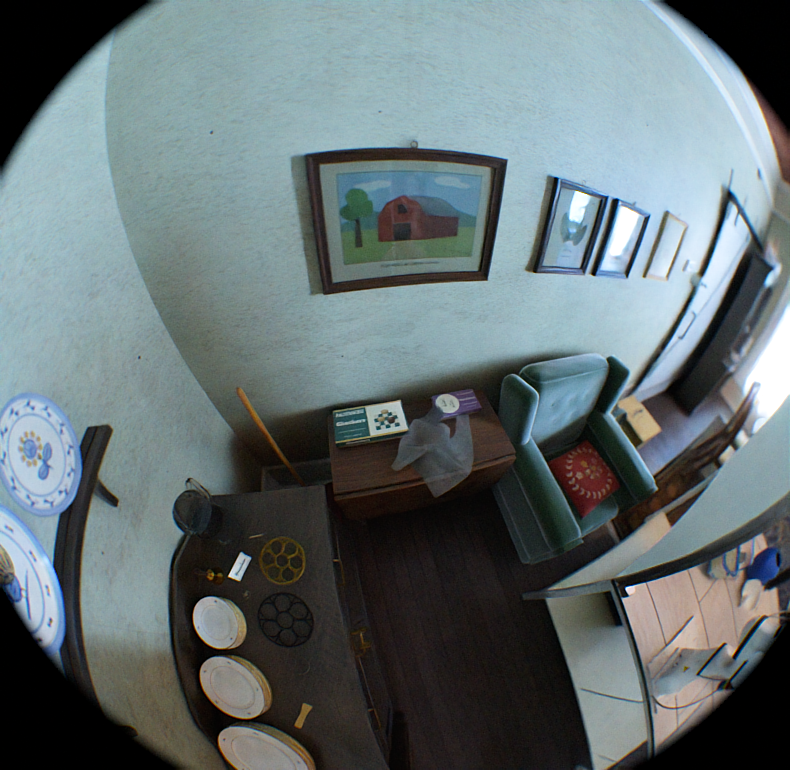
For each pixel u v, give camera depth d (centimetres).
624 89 35.9
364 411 112.1
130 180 34.0
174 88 22.1
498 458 103.3
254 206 55.3
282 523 70.3
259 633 44.8
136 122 23.0
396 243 73.3
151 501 48.5
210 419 94.5
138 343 54.5
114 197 34.0
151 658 18.2
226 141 40.2
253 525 68.4
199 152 39.2
